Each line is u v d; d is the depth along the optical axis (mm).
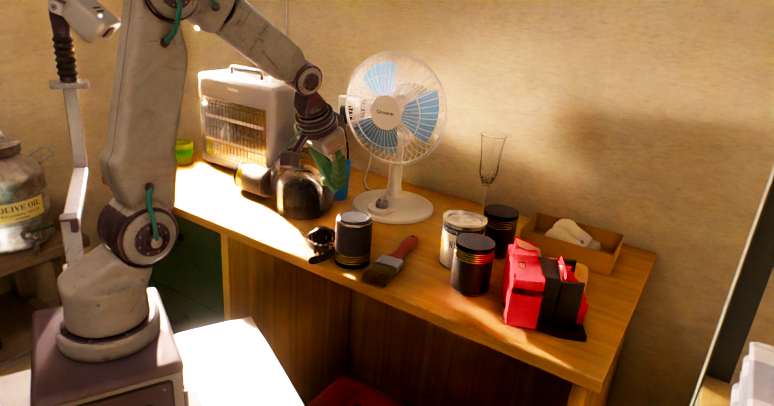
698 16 1092
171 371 665
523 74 1322
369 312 1818
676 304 1266
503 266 1144
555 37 1257
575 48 1239
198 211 1304
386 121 1243
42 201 1622
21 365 1385
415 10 1437
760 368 549
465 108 1432
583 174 1306
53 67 1923
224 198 1391
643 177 1232
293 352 1633
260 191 1384
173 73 650
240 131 1503
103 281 653
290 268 1514
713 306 1222
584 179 1308
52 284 2123
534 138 1349
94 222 2205
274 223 1269
